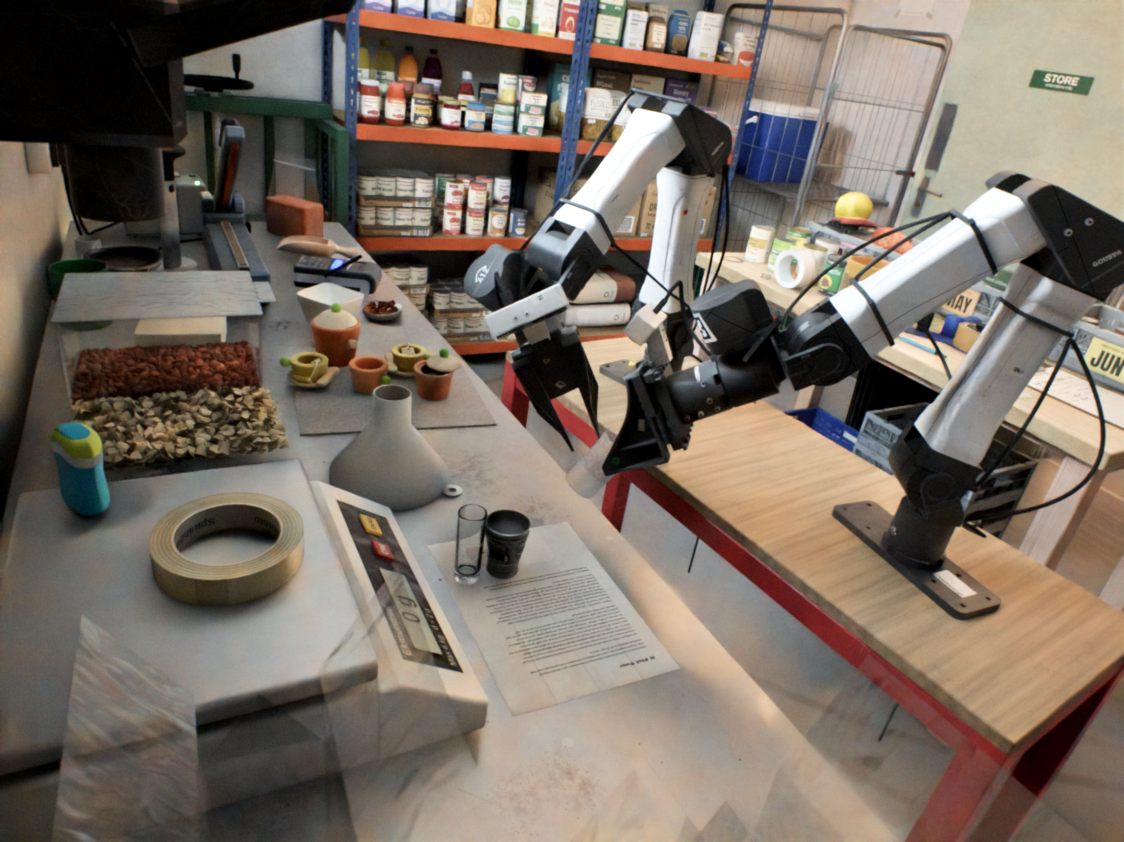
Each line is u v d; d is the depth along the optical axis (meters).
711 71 3.252
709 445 1.032
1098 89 2.868
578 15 2.868
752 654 1.993
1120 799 1.701
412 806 0.524
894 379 2.664
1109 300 3.029
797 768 0.597
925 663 0.690
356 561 0.635
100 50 0.288
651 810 0.546
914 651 0.704
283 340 1.222
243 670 0.476
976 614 0.762
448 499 0.875
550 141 3.060
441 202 3.128
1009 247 0.661
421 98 2.769
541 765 0.569
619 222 0.923
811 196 3.452
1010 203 0.646
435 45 3.123
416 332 1.330
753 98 3.978
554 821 0.529
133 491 0.628
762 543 0.834
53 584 0.519
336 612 0.534
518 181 3.544
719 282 2.349
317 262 1.475
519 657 0.666
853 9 3.988
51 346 1.091
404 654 0.555
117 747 0.444
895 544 0.825
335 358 1.131
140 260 1.345
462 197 3.035
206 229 1.504
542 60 3.362
